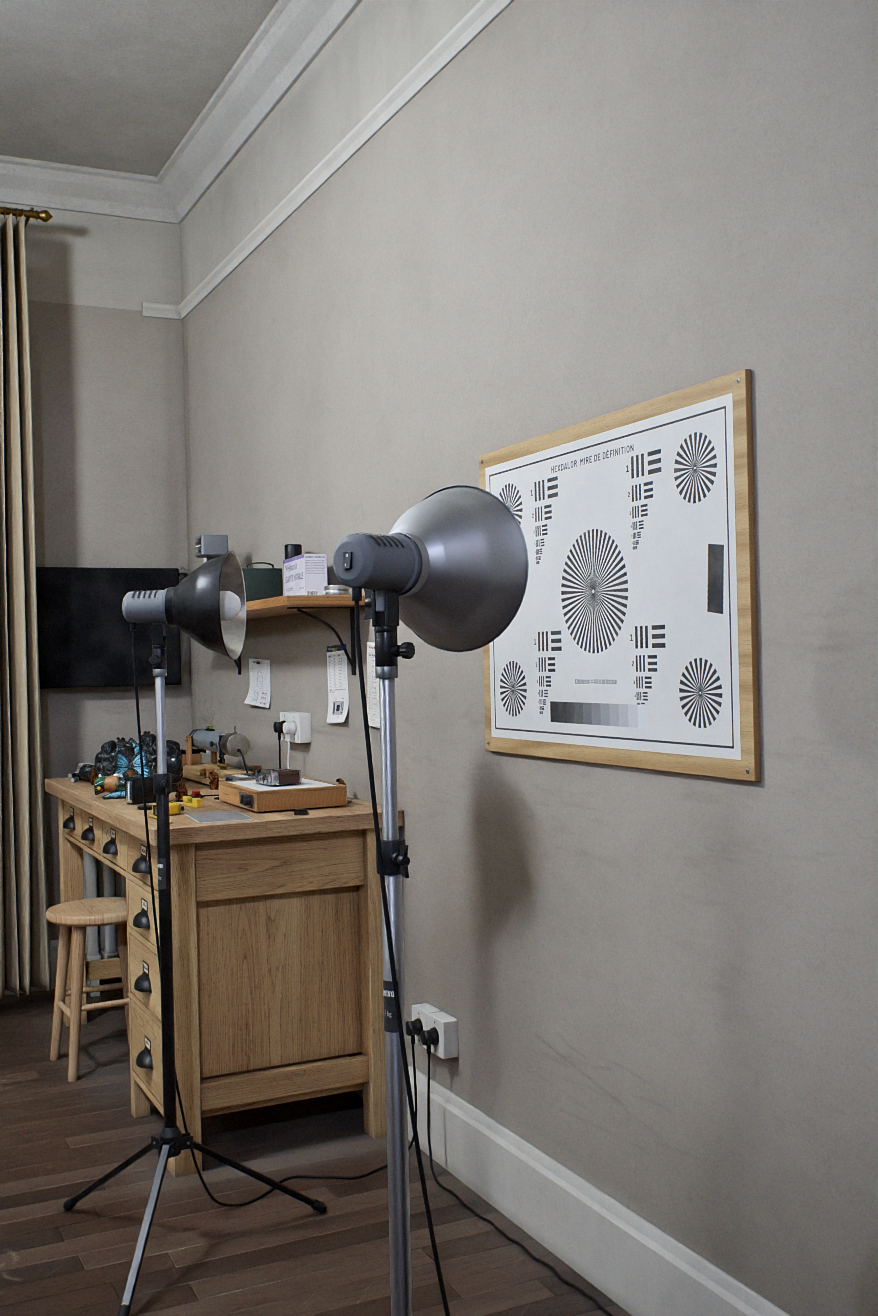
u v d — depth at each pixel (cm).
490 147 265.7
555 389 244.6
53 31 362.4
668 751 212.3
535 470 249.4
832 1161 181.5
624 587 222.8
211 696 461.5
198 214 463.7
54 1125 324.9
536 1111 256.8
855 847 176.3
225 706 446.0
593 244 231.7
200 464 468.2
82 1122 326.6
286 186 378.5
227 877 298.0
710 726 202.2
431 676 296.4
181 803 334.5
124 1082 357.0
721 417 198.2
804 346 183.2
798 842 186.5
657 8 213.0
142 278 480.4
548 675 246.5
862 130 172.3
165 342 483.8
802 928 186.1
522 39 253.0
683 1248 212.6
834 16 176.6
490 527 159.0
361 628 333.7
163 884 255.2
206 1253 252.3
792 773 187.3
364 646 332.1
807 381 182.8
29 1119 329.5
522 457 253.8
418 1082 305.0
